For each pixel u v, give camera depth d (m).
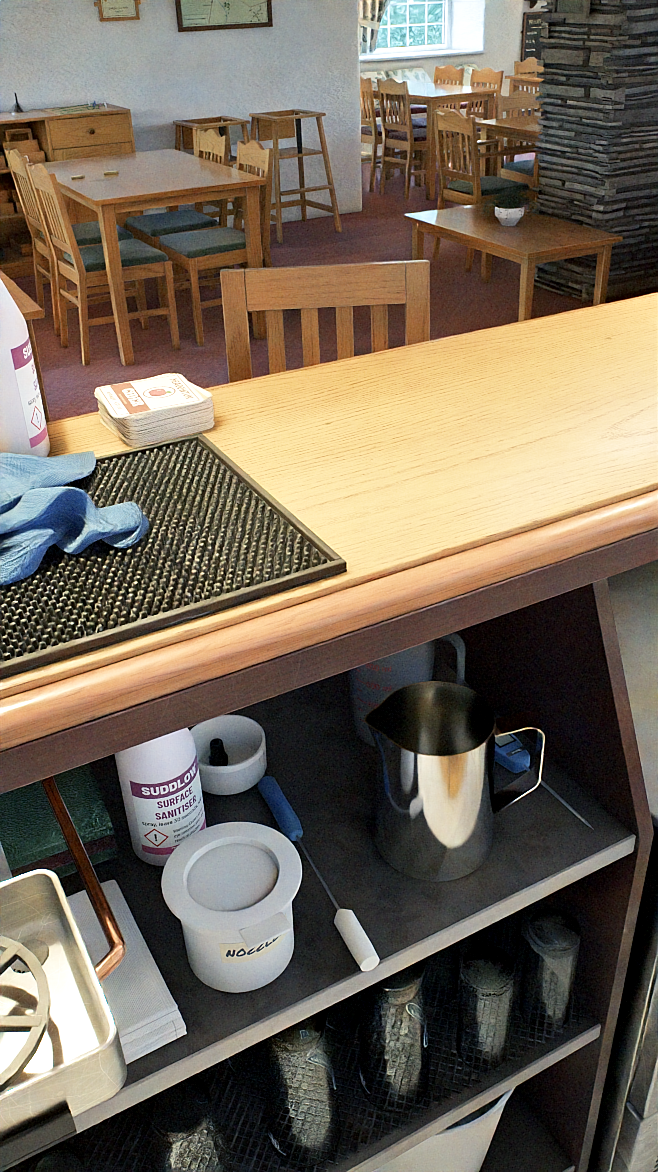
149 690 0.673
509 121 5.863
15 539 0.757
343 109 6.948
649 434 0.972
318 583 0.752
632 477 0.891
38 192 4.431
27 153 5.738
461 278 5.660
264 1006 0.858
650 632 1.322
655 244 5.166
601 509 0.848
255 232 4.551
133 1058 0.815
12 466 0.893
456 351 1.202
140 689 0.670
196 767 0.971
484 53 9.775
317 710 1.203
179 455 0.951
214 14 6.243
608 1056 1.217
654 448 0.944
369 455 0.950
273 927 0.808
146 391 1.019
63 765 0.676
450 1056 1.153
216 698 0.716
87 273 4.381
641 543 0.875
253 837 0.894
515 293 5.363
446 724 1.013
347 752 1.136
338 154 7.082
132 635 0.695
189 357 4.616
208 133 5.093
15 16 5.734
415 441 0.975
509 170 6.295
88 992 0.590
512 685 1.146
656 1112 1.242
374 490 0.885
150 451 0.961
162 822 0.961
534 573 0.823
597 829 1.023
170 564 0.766
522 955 1.264
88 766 1.057
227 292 1.819
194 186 4.314
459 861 0.959
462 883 0.968
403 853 0.963
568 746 1.078
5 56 5.800
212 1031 0.839
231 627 0.711
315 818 1.049
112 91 6.170
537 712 1.114
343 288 1.829
